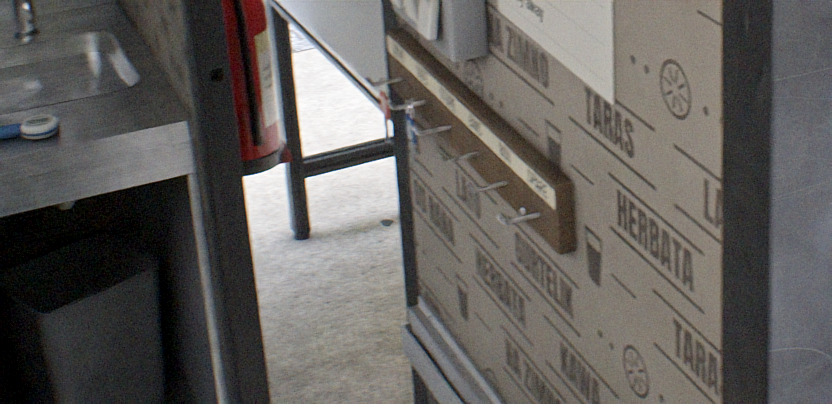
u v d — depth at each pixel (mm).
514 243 1390
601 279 1226
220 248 2754
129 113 2766
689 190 1060
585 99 1189
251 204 4347
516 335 1431
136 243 3508
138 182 2739
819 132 964
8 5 3202
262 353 2872
